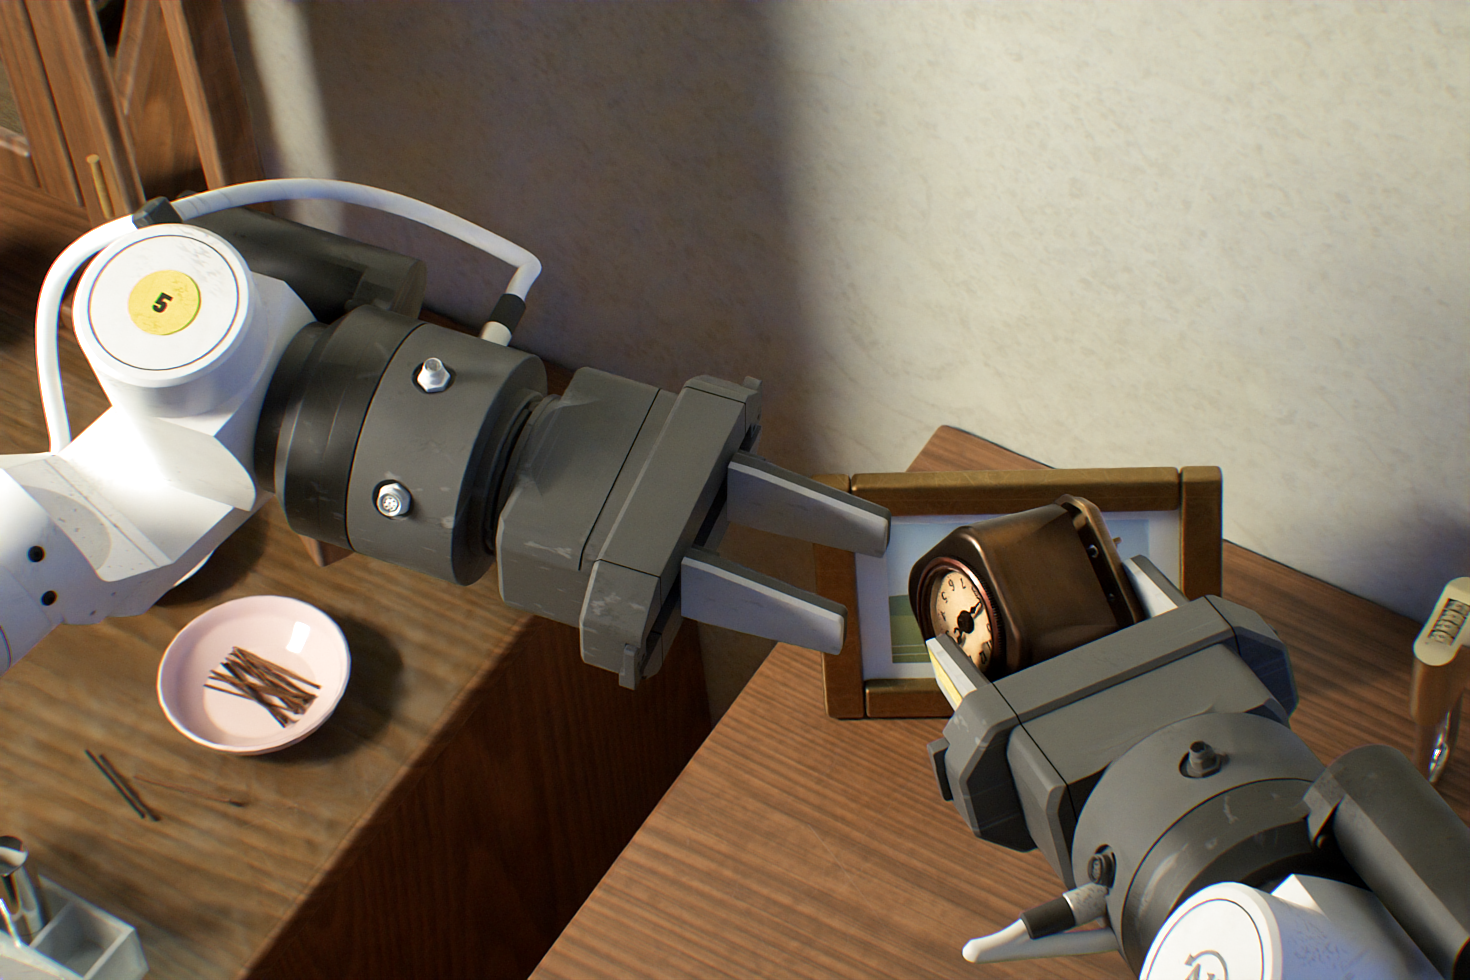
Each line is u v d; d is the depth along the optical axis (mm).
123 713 1978
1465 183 1632
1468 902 1190
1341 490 1819
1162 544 1772
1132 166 1737
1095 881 1292
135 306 1461
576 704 2108
